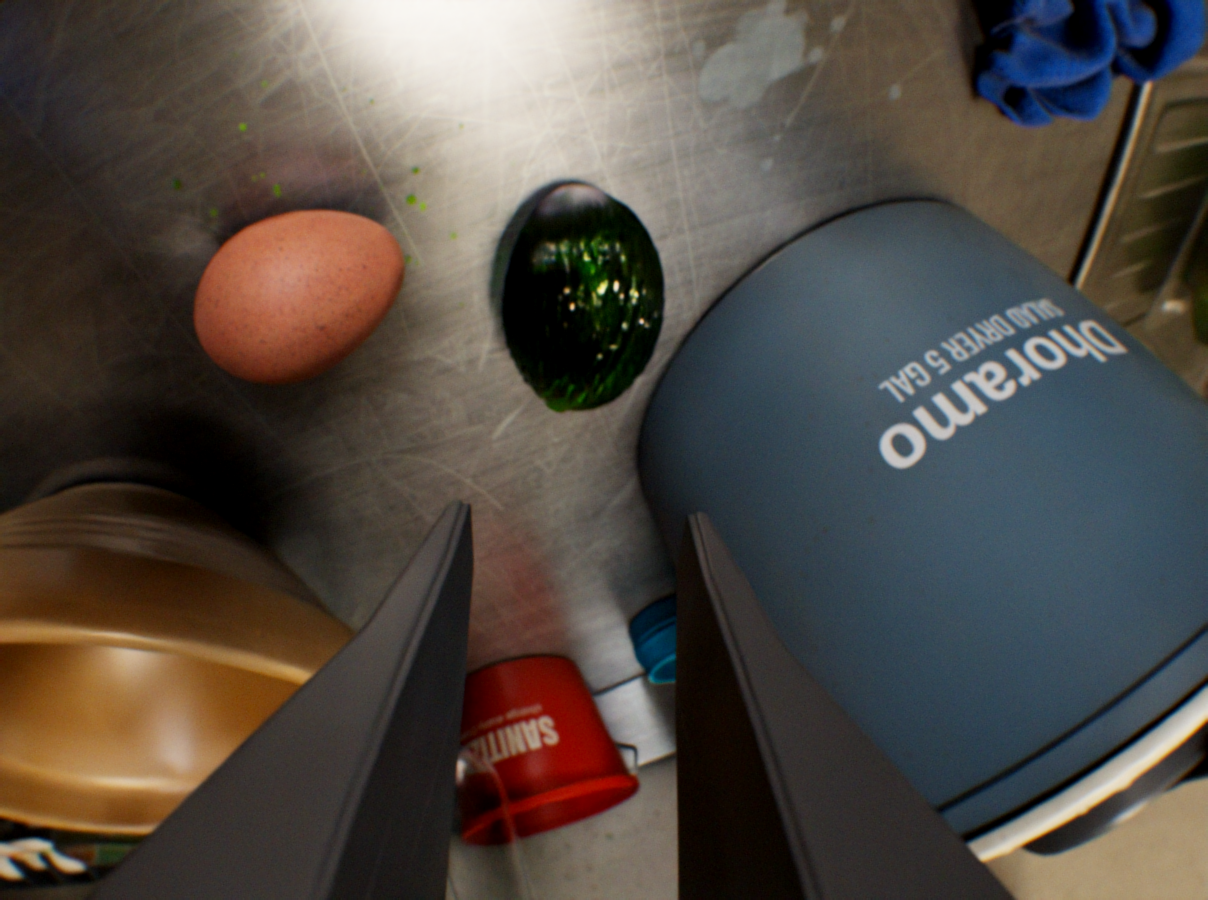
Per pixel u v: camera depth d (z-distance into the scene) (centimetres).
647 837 61.1
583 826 62.9
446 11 17.3
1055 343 21.2
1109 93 22.4
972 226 28.1
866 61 23.0
